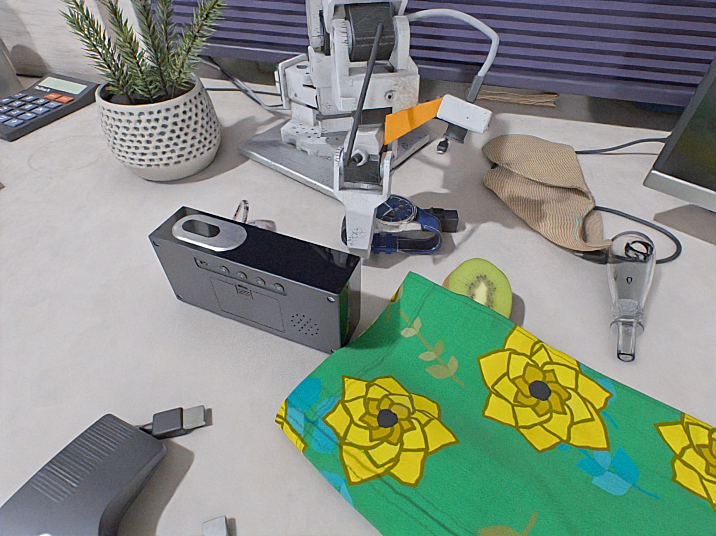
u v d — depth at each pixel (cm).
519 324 32.9
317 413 25.5
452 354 29.4
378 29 27.2
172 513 23.4
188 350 30.9
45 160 48.9
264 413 27.6
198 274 29.9
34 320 32.7
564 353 30.1
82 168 47.8
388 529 21.7
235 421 27.2
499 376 29.0
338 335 28.3
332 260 27.5
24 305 33.7
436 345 29.8
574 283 36.0
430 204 43.7
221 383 29.1
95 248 38.5
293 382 29.2
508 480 22.9
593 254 37.7
